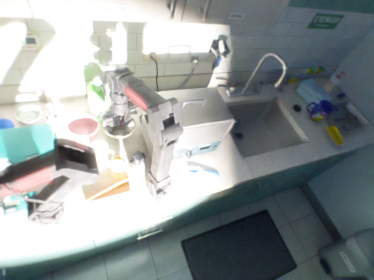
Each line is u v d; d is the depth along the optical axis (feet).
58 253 3.636
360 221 6.060
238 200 5.504
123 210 2.918
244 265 5.792
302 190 7.544
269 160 3.988
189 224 6.024
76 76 3.381
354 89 5.628
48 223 2.432
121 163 3.013
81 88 3.544
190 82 4.326
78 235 3.243
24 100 3.355
